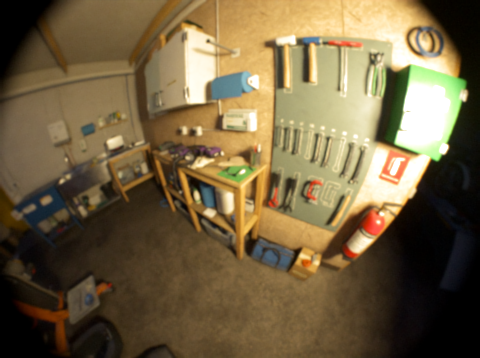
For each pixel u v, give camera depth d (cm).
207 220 167.7
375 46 20.5
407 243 75.0
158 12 58.2
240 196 74.1
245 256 121.6
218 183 81.7
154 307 65.6
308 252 93.8
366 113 39.6
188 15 59.3
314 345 37.1
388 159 39.9
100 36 52.6
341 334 37.1
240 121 82.7
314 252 92.4
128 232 136.1
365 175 51.5
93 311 40.1
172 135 153.9
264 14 39.5
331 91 46.3
